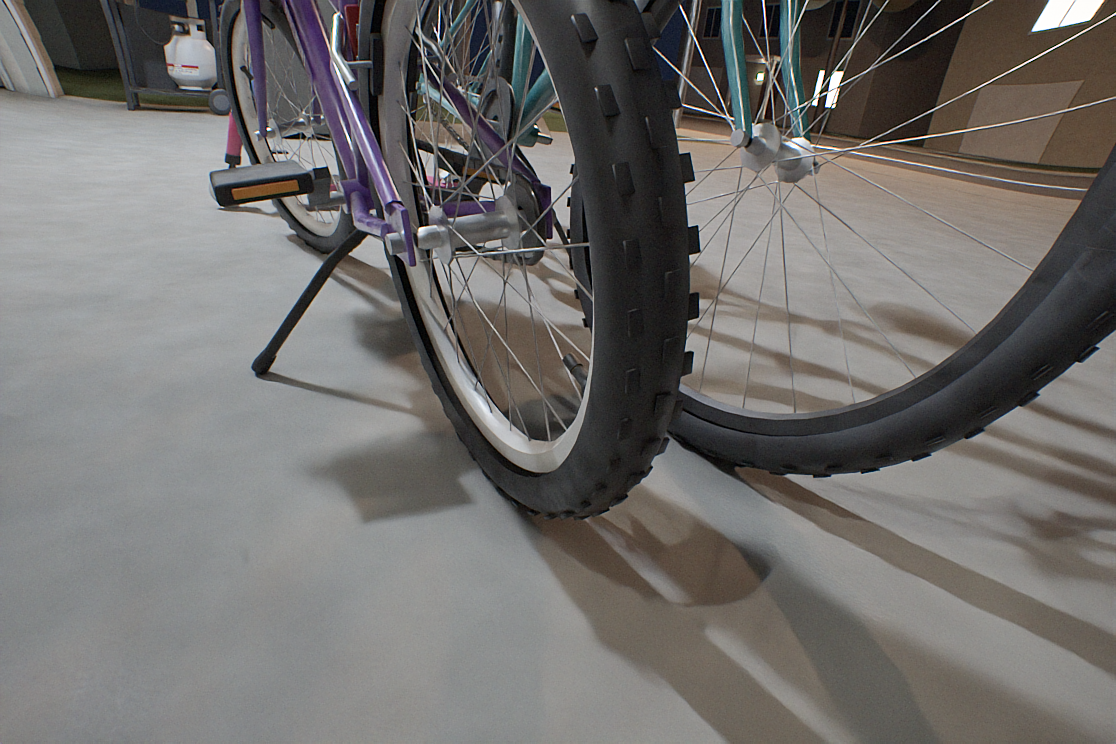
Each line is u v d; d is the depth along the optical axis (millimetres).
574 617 462
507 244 530
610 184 288
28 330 805
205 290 1010
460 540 526
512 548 523
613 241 297
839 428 565
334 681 392
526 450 525
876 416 538
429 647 424
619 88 279
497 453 650
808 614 489
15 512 498
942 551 578
